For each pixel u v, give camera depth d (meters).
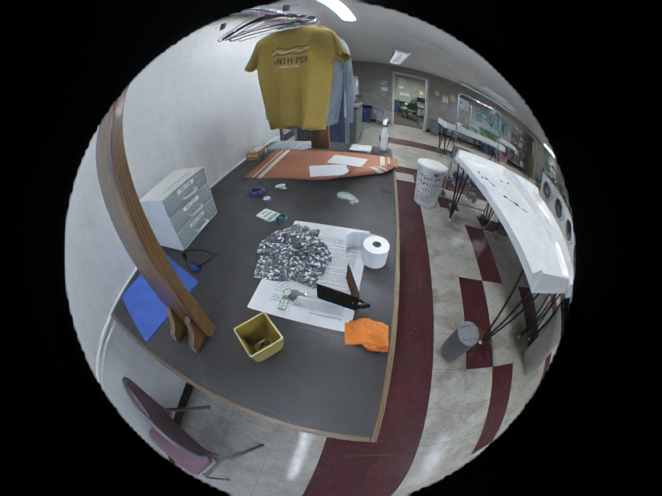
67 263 0.226
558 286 0.592
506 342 1.226
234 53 0.871
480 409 0.877
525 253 0.827
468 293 1.656
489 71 0.898
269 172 1.265
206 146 1.072
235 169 1.363
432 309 1.588
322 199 1.016
